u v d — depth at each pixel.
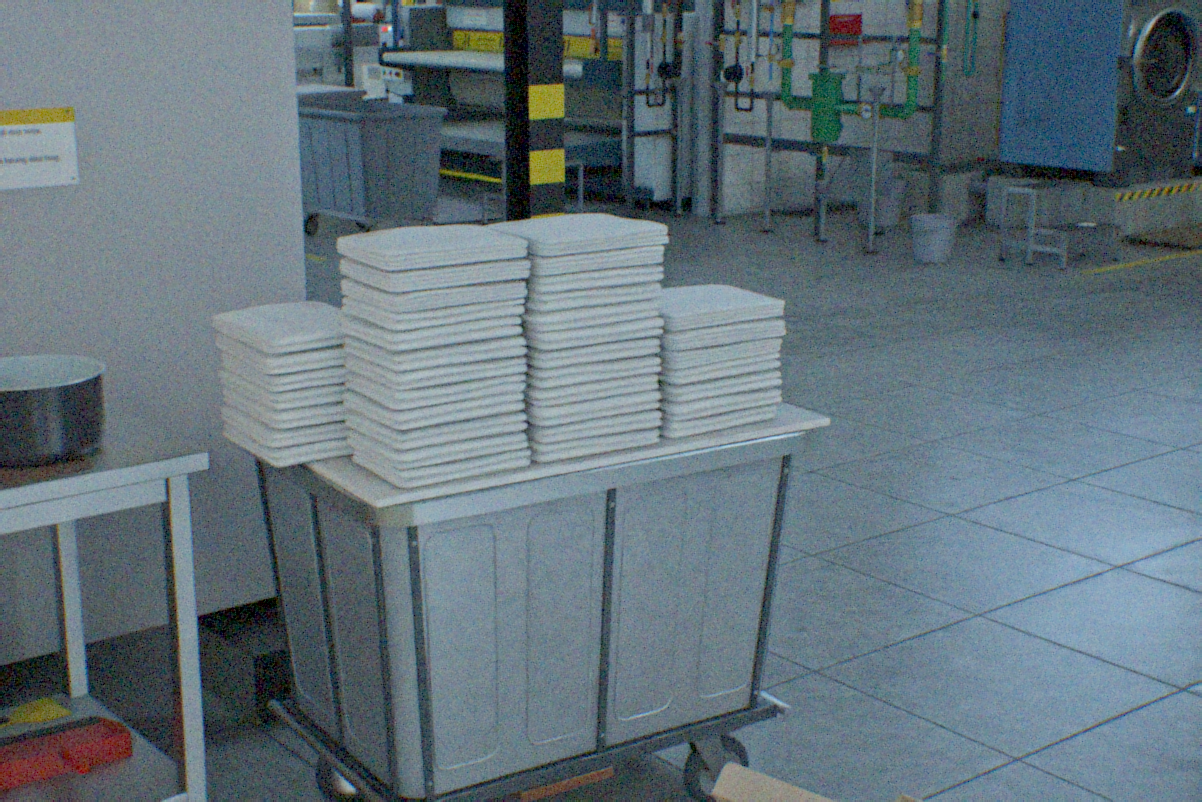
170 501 3.033
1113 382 7.073
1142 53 10.428
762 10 11.528
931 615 4.589
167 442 3.091
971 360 7.467
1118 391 6.925
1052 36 10.701
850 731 3.907
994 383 7.064
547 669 3.193
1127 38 10.388
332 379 3.067
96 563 3.852
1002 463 5.956
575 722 3.264
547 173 8.212
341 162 10.391
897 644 4.397
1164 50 10.963
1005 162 11.127
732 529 3.341
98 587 3.865
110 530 3.857
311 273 9.611
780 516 3.390
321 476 3.055
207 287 3.892
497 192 11.270
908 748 3.824
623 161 11.895
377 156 10.227
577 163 11.151
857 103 10.375
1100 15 10.418
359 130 10.152
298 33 15.324
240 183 3.894
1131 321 8.235
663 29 11.296
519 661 3.153
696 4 11.412
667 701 3.375
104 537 3.852
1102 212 10.536
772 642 4.411
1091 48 10.499
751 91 10.917
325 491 3.040
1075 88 10.627
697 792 3.529
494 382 2.973
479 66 12.574
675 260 9.964
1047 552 5.070
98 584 3.864
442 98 14.045
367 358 2.942
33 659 4.332
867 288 9.093
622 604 3.246
